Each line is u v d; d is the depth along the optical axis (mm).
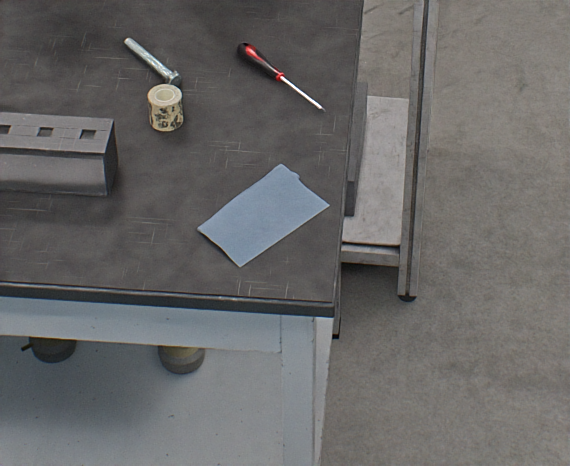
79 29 2440
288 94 2325
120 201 2146
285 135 2254
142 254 2070
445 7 3926
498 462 2864
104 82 2341
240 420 2688
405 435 2909
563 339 3093
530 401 2973
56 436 2658
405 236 3038
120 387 2740
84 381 2750
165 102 2232
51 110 2291
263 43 2418
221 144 2238
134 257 2065
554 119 3601
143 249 2077
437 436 2908
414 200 2982
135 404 2712
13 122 2144
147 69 2366
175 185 2172
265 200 2140
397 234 3105
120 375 2761
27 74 2354
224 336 2118
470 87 3686
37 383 2745
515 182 3438
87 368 2772
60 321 2123
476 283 3205
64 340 2754
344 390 2989
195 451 2637
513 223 3340
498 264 3247
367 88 3315
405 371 3026
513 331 3107
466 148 3521
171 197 2153
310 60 2387
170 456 2629
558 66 3750
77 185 2164
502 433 2915
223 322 2099
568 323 3125
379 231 3111
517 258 3261
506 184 3433
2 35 2426
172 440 2654
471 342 3084
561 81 3707
